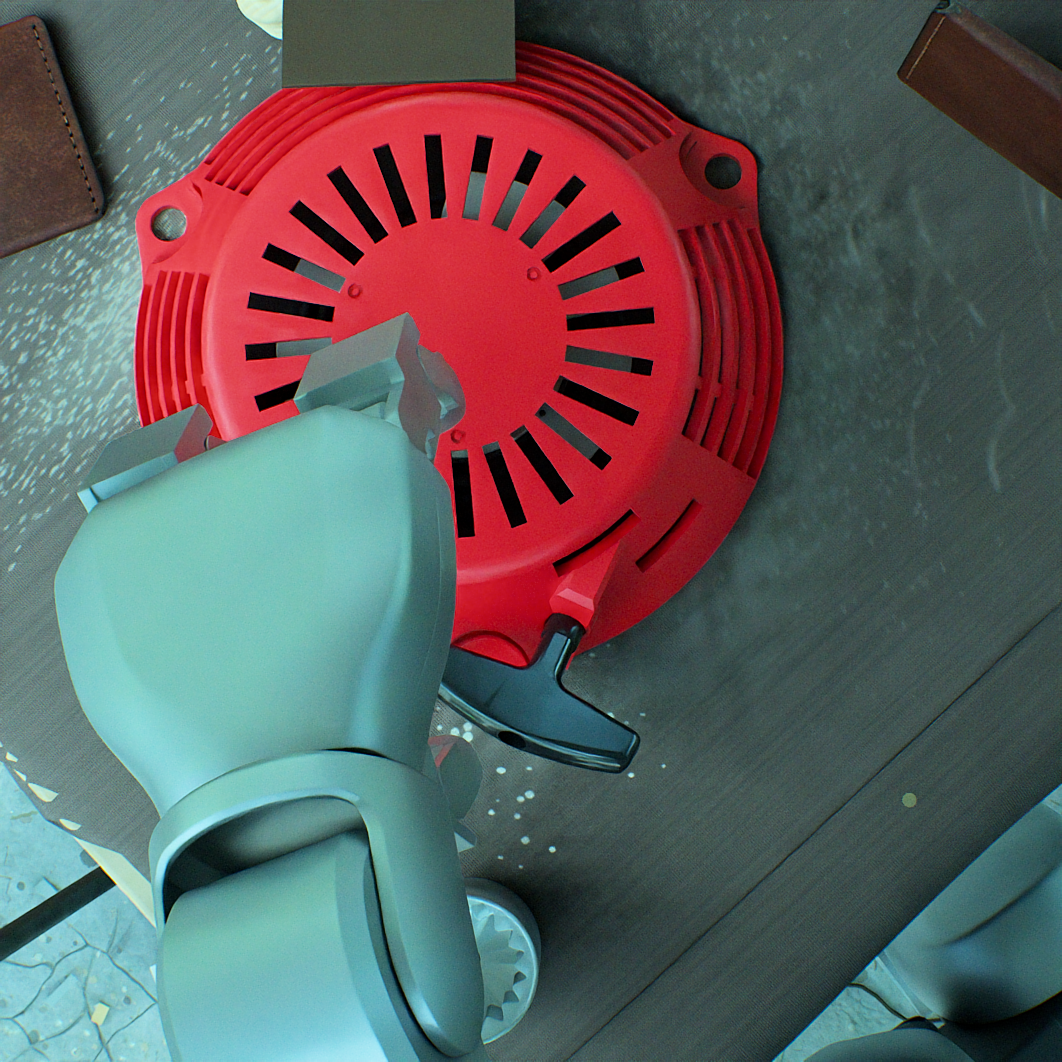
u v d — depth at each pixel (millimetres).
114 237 653
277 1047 359
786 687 638
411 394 460
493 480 594
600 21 652
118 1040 1495
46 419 650
